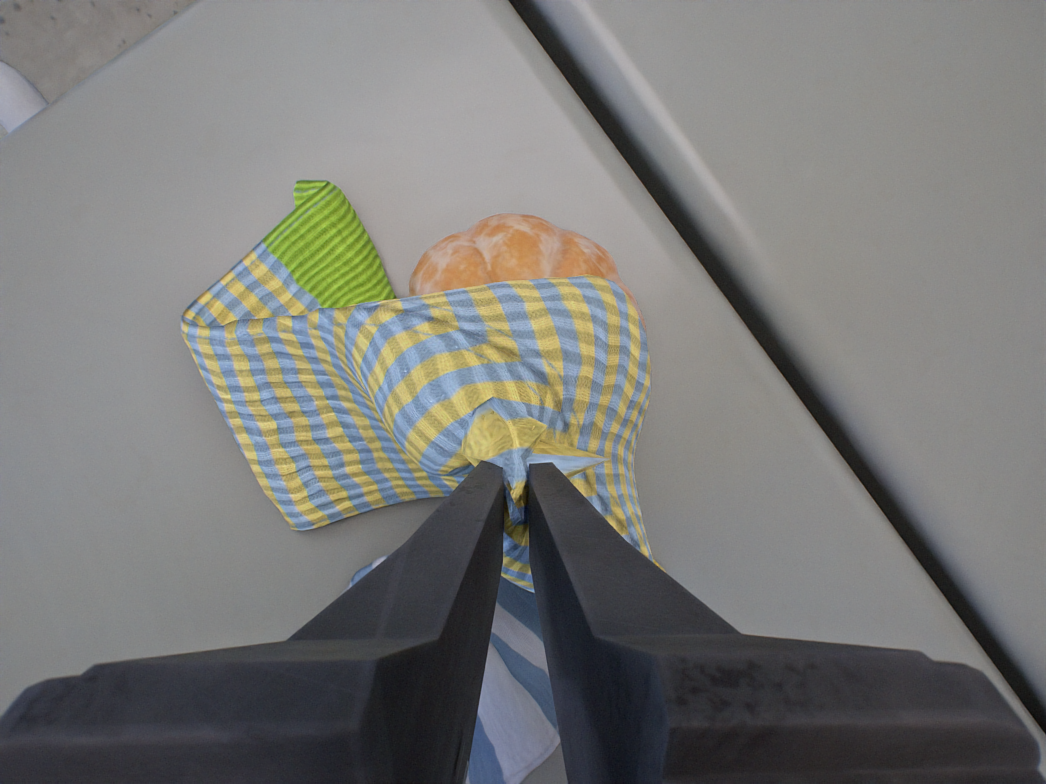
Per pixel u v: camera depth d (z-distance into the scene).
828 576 0.229
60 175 0.191
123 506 0.197
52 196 0.191
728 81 0.217
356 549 0.207
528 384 0.122
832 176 0.223
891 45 0.224
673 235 0.219
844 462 0.234
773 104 0.219
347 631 0.071
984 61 0.229
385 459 0.190
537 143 0.209
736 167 0.218
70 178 0.192
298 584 0.205
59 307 0.193
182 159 0.195
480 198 0.208
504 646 0.211
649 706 0.052
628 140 0.225
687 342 0.219
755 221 0.220
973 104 0.229
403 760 0.060
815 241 0.223
